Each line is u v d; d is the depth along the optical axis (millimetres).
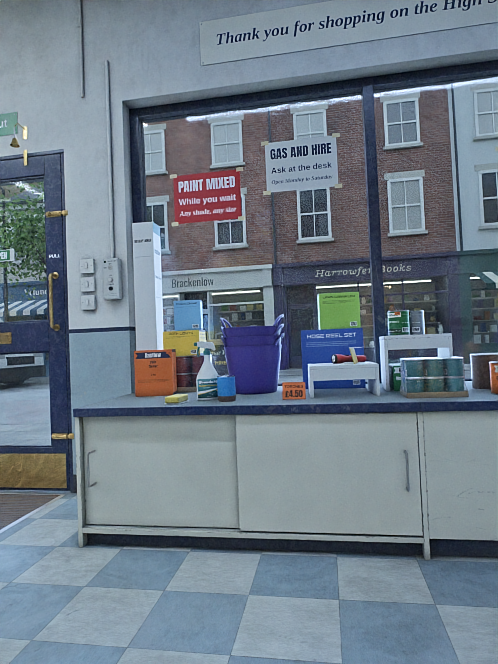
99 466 1983
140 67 2720
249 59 2608
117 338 2703
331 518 1788
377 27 2487
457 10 2418
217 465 1895
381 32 2482
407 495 1743
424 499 1730
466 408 1700
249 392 2241
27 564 1822
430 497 1727
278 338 2275
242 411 1843
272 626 1357
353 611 1416
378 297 2552
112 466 1973
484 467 1697
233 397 1994
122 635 1344
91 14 2783
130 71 2730
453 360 1835
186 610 1458
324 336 2377
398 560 1729
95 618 1435
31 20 2852
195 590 1576
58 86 2809
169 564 1774
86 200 2758
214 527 1891
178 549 1903
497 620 1340
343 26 2518
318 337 2384
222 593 1550
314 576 1637
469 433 1709
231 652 1250
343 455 1787
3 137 2865
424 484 1731
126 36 2740
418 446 1749
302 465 1812
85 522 1990
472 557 1728
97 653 1268
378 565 1698
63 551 1928
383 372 2241
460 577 1589
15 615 1469
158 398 2237
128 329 2692
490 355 2005
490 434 1697
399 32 2466
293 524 1813
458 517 1708
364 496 1769
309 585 1578
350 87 2609
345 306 2379
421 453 1736
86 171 2763
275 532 1837
